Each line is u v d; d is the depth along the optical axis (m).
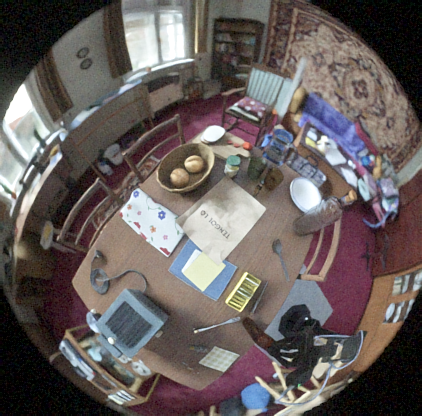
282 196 0.601
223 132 0.694
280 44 1.080
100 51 0.472
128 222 0.520
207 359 0.312
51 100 0.360
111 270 0.437
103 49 0.478
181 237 0.512
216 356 0.320
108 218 0.620
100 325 0.215
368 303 0.738
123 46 0.591
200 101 2.291
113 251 0.470
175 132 1.845
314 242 1.266
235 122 1.939
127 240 0.494
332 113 1.406
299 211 0.574
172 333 0.359
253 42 1.200
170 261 0.475
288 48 1.073
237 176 0.632
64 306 0.739
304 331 0.161
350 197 0.262
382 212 1.038
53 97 0.381
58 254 1.022
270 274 0.464
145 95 1.456
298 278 0.472
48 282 0.798
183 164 0.641
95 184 0.464
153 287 0.430
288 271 0.467
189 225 0.523
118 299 0.284
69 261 1.024
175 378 0.247
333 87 1.169
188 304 0.414
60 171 0.754
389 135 0.724
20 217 0.418
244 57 1.724
